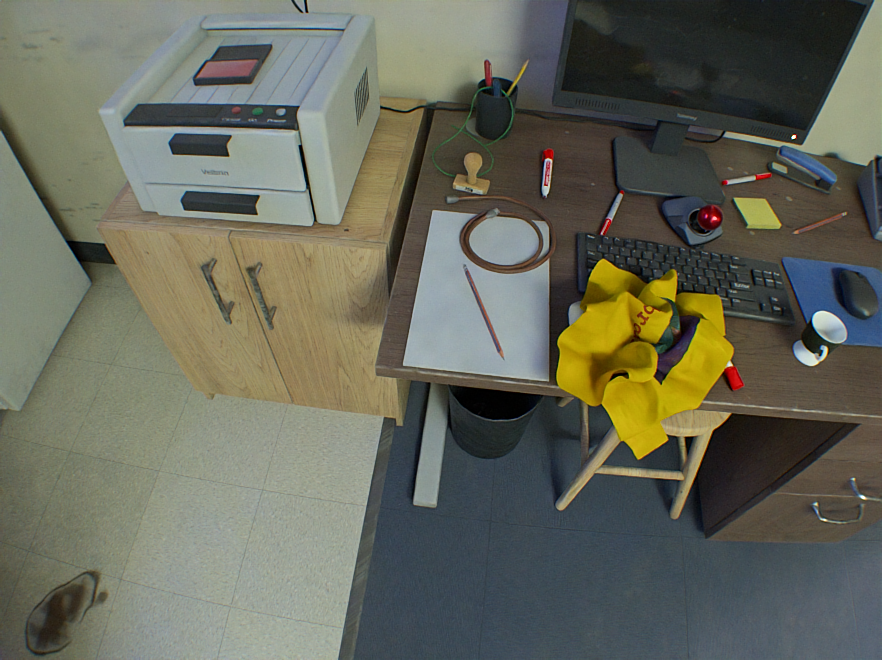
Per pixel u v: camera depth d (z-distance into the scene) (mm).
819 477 946
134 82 843
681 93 899
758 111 898
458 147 1067
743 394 742
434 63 1158
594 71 893
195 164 855
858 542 1297
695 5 771
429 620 1203
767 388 748
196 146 794
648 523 1350
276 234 954
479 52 1126
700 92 891
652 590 1246
